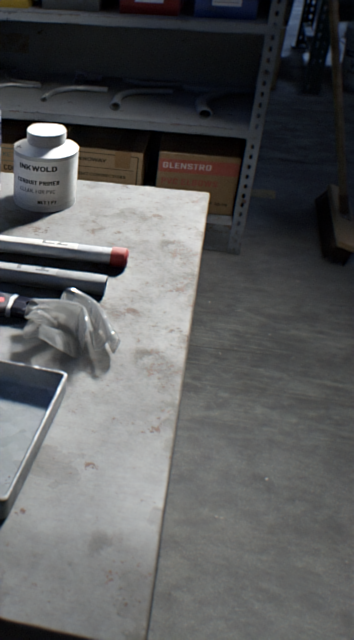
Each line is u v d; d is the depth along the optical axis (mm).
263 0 2497
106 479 663
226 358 2100
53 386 762
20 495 647
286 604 1442
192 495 1675
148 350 824
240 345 2152
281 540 1570
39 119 2529
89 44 2826
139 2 2294
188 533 1586
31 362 806
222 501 1660
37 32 2851
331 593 1463
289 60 4690
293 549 1551
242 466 1750
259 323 2246
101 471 671
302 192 3033
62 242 989
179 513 1632
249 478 1718
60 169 1082
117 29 2774
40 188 1094
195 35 2718
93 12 2346
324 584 1480
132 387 770
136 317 878
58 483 659
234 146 2592
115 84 2781
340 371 2050
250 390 1982
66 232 1059
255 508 1643
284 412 1909
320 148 3437
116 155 2619
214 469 1742
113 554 595
